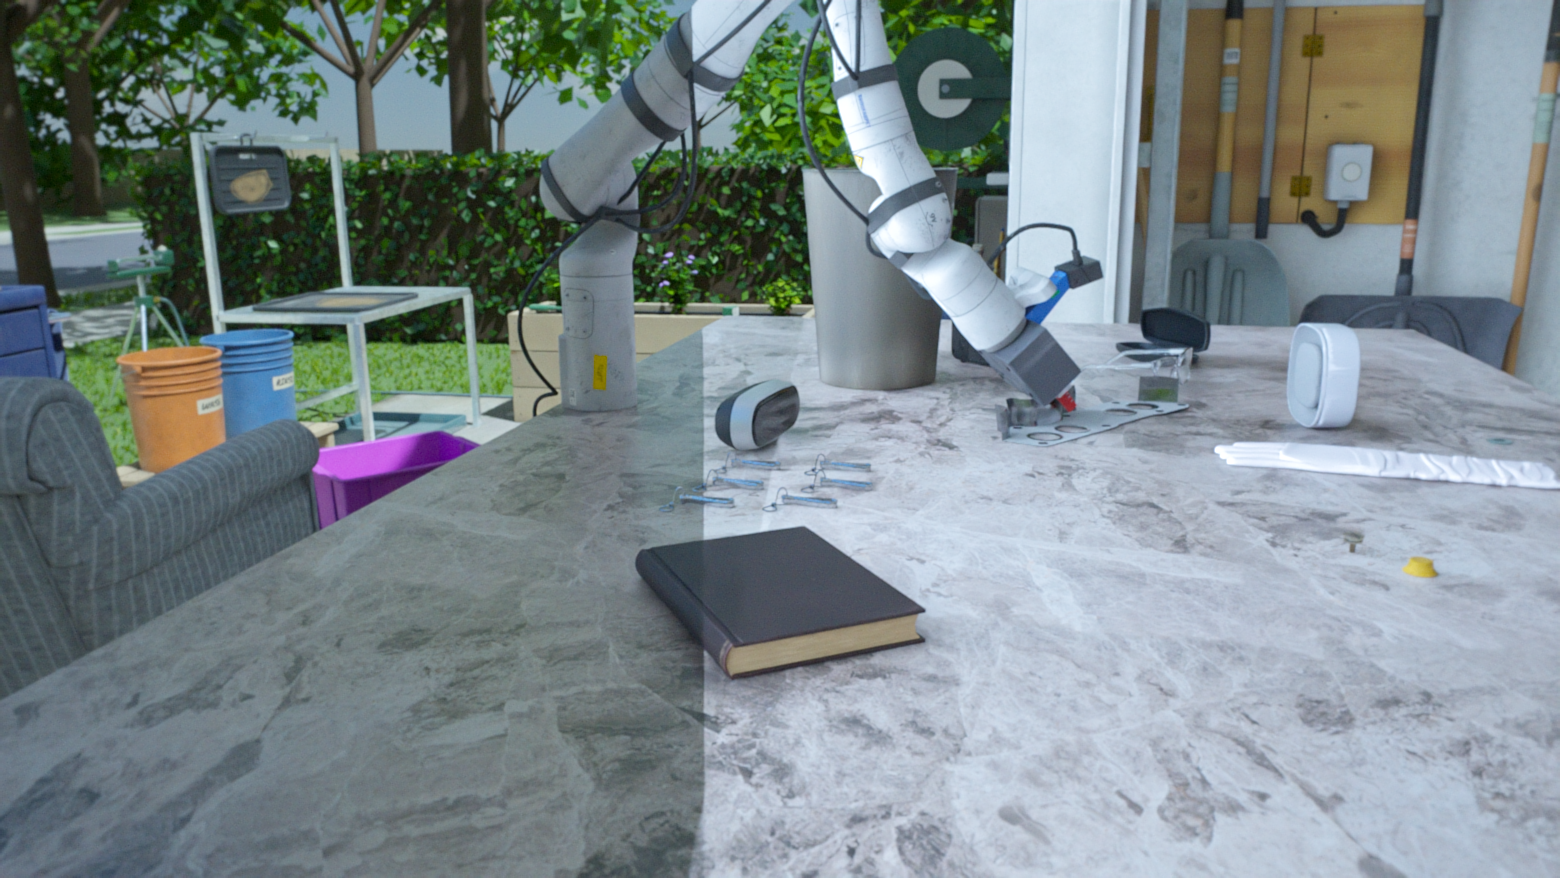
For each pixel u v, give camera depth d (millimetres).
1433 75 2608
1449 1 2639
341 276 7791
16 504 1742
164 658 748
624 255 1445
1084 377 1663
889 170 1235
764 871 520
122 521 1875
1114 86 2359
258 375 3990
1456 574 873
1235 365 1746
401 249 7660
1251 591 845
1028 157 2425
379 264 7652
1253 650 745
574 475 1176
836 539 971
